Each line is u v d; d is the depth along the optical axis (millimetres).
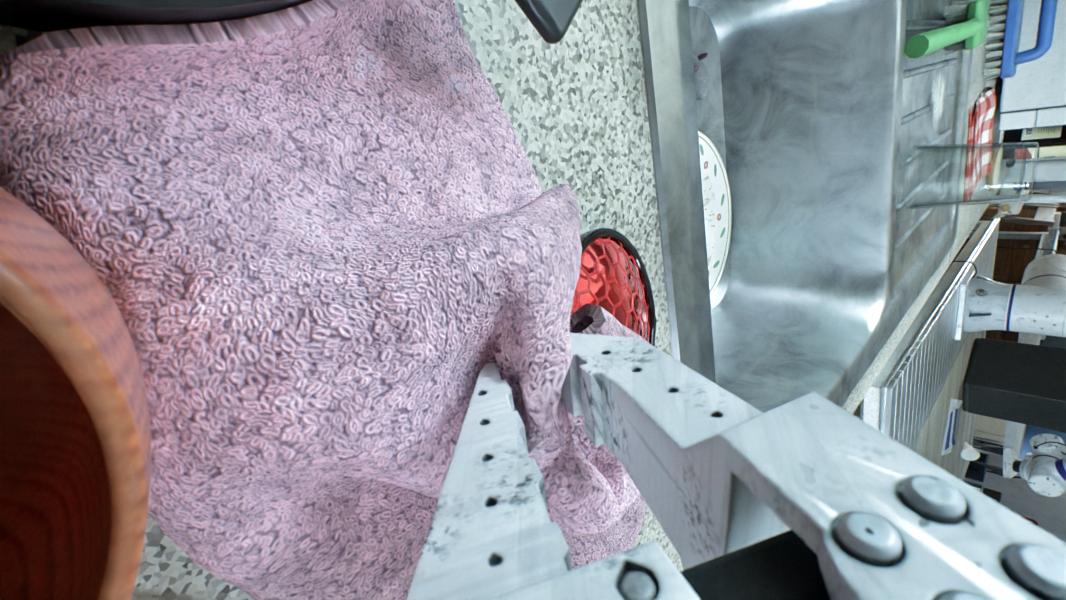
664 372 99
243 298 88
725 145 574
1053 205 3281
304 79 115
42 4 79
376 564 125
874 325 518
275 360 87
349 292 93
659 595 52
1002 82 939
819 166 526
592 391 104
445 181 129
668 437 82
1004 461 2244
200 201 92
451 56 143
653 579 55
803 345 506
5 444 85
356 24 122
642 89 214
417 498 132
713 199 556
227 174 98
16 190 84
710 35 531
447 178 129
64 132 87
